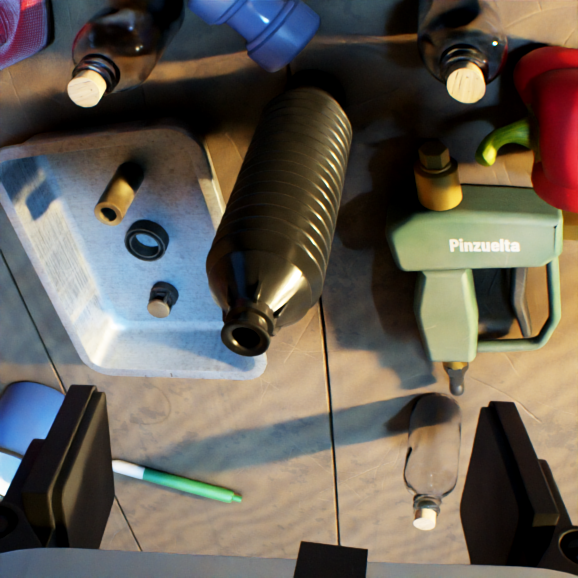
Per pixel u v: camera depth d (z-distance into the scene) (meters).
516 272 0.399
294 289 0.282
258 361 0.510
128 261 0.528
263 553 0.804
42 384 0.680
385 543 0.714
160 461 0.723
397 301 0.480
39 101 0.444
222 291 0.289
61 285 0.523
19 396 0.674
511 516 0.126
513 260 0.384
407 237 0.399
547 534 0.120
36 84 0.434
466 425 0.548
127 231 0.498
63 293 0.526
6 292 0.599
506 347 0.454
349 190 0.426
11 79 0.436
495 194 0.377
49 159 0.476
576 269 0.406
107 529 0.872
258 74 0.386
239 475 0.700
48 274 0.509
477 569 0.093
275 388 0.589
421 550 0.705
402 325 0.495
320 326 0.522
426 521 0.485
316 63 0.369
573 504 0.576
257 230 0.282
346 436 0.606
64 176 0.484
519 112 0.345
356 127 0.391
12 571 0.101
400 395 0.548
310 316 0.517
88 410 0.158
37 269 0.507
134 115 0.433
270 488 0.701
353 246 0.458
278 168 0.310
